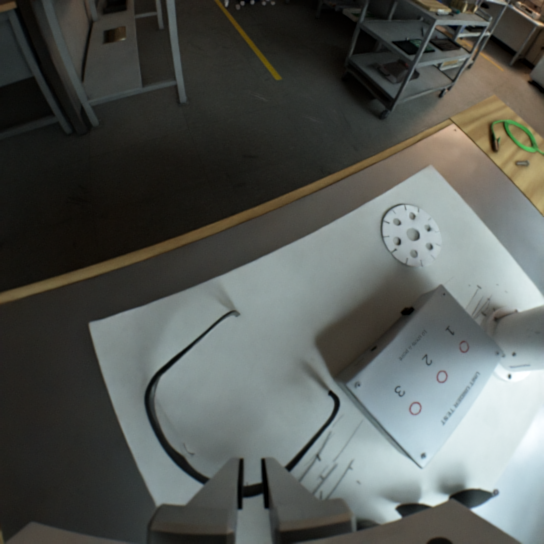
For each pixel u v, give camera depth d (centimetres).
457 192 49.3
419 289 34.4
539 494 11.1
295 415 20.7
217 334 26.1
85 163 115.8
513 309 31.6
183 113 155.5
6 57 80.0
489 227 44.3
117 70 141.4
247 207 122.3
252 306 29.5
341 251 37.3
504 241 42.4
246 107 169.8
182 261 31.6
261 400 21.4
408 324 25.9
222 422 18.7
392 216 42.6
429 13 137.8
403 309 30.3
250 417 19.8
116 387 18.1
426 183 49.5
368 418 20.1
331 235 38.9
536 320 23.2
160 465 13.4
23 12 71.2
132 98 155.4
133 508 9.2
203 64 194.0
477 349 23.7
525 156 62.6
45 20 87.1
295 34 254.9
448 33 254.7
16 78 88.9
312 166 147.1
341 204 43.2
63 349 18.7
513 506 10.8
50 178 103.6
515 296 34.3
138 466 12.6
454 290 34.7
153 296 27.3
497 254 40.1
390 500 13.4
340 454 17.6
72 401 15.0
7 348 15.5
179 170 127.9
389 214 42.8
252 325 27.8
